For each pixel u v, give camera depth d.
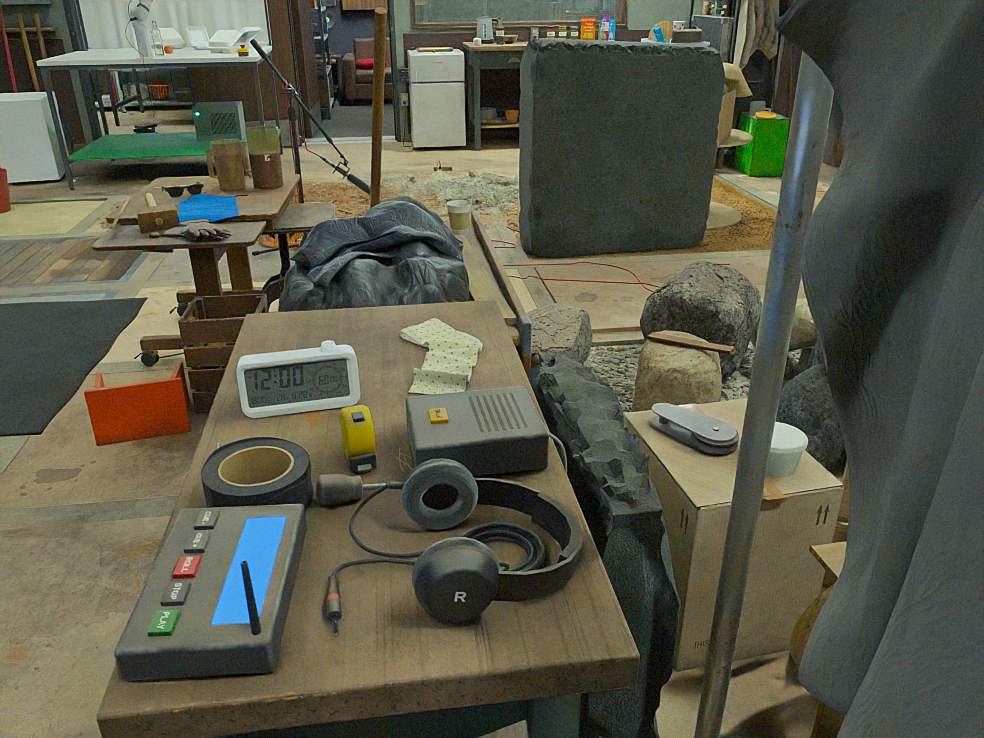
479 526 0.834
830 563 1.292
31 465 2.522
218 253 3.086
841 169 0.607
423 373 1.150
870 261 0.574
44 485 2.420
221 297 2.876
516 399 1.002
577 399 1.288
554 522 0.831
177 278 4.130
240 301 2.890
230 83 7.049
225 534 0.783
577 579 0.779
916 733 0.437
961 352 0.482
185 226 2.703
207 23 6.643
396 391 1.142
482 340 1.304
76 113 7.156
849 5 0.553
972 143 0.519
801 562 1.683
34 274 4.203
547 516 0.839
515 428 0.937
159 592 0.709
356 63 10.067
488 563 0.704
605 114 4.213
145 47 5.616
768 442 0.900
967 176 0.530
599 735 1.189
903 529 0.529
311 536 0.842
